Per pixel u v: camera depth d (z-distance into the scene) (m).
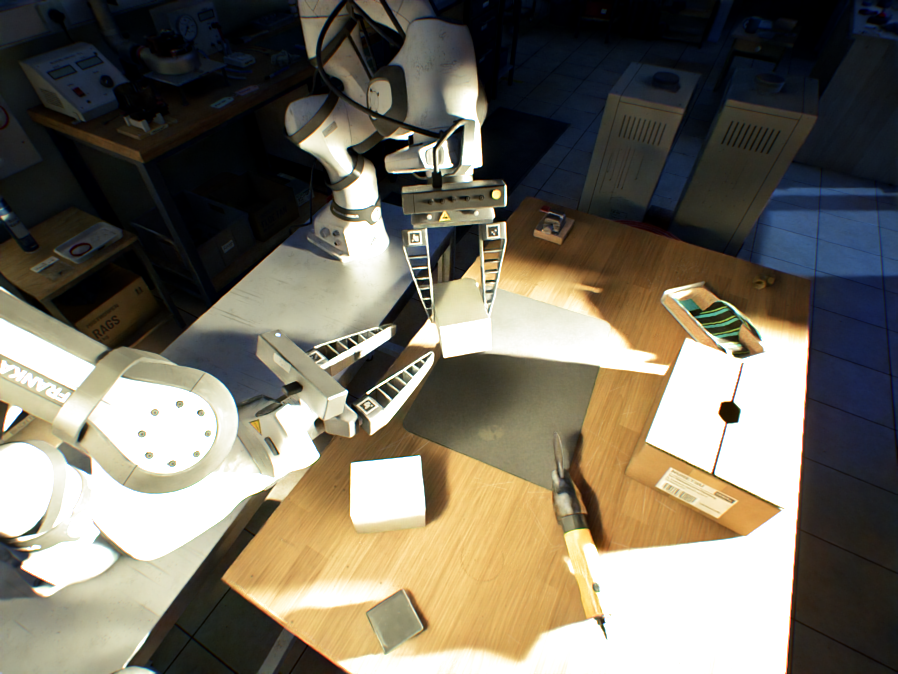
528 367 0.986
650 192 2.118
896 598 1.449
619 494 0.812
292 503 0.798
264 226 2.215
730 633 0.678
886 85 2.713
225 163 2.504
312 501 0.800
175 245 2.015
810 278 2.411
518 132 3.424
